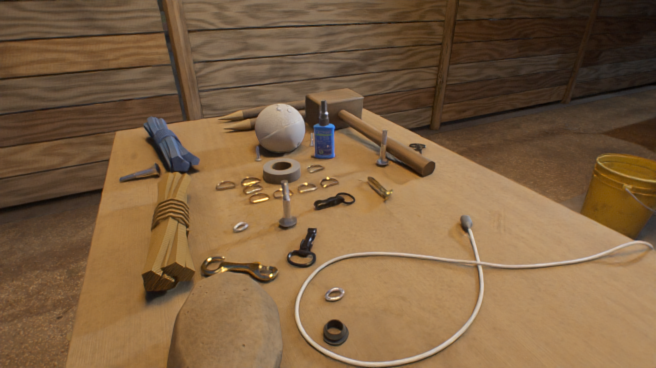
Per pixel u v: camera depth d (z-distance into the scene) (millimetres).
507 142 2822
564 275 362
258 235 430
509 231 432
